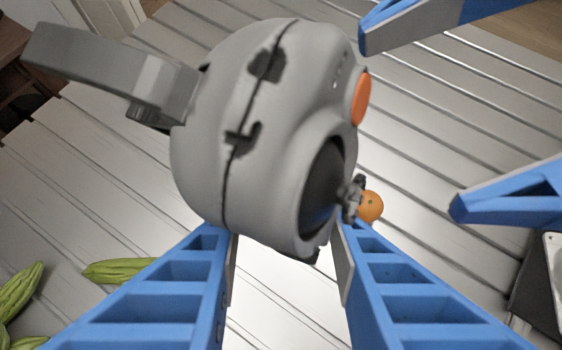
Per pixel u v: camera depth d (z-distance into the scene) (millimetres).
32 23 988
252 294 407
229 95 51
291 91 52
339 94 65
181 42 583
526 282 391
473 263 426
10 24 810
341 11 628
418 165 498
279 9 620
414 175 478
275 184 54
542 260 402
